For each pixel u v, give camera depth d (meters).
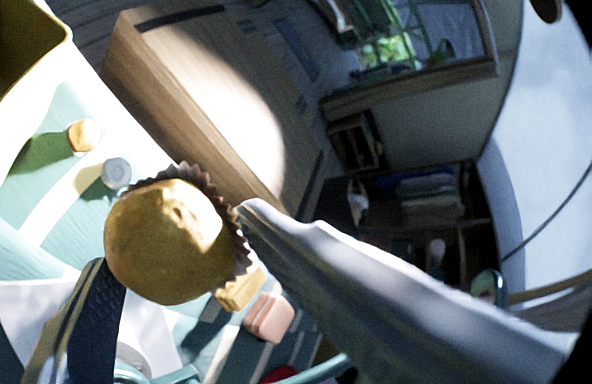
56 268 0.167
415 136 1.973
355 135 2.185
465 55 1.897
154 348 0.226
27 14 0.057
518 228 0.753
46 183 0.176
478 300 0.130
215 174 0.734
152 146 0.311
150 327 0.233
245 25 1.432
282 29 1.920
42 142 0.173
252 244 0.068
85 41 0.576
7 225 0.123
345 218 1.163
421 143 1.988
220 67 0.575
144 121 0.672
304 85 2.026
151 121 0.654
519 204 0.791
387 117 2.012
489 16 0.541
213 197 0.074
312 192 0.872
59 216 0.186
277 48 1.755
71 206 0.201
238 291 0.339
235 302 0.329
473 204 1.448
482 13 0.579
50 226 0.174
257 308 0.390
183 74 0.477
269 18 1.773
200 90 0.513
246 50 0.681
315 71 2.348
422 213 1.687
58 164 0.191
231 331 0.350
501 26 0.505
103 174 0.231
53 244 0.173
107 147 0.247
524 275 0.510
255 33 1.518
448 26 1.902
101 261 0.056
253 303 0.407
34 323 0.110
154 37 0.413
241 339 0.363
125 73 0.514
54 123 0.186
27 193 0.154
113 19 0.664
